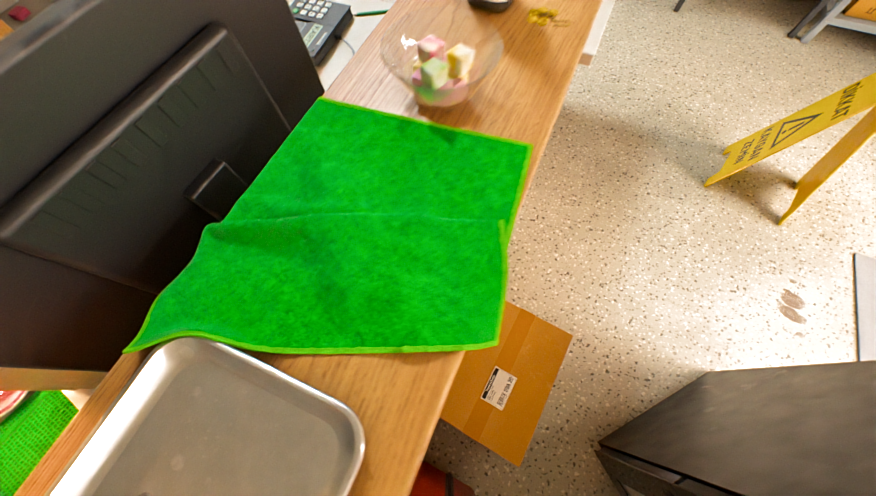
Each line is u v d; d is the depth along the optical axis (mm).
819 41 1871
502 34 440
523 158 358
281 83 449
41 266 293
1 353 291
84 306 337
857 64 1796
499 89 401
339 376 277
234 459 252
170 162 339
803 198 1310
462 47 353
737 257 1375
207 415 264
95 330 356
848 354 1221
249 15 373
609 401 1173
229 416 263
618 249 1398
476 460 1110
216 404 267
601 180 1534
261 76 417
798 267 1354
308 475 247
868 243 1390
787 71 1785
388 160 360
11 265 274
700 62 1822
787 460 583
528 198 1503
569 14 453
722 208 1466
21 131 250
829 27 1916
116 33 277
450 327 287
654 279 1344
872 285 1313
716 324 1271
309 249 312
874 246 1384
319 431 258
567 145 1616
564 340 985
